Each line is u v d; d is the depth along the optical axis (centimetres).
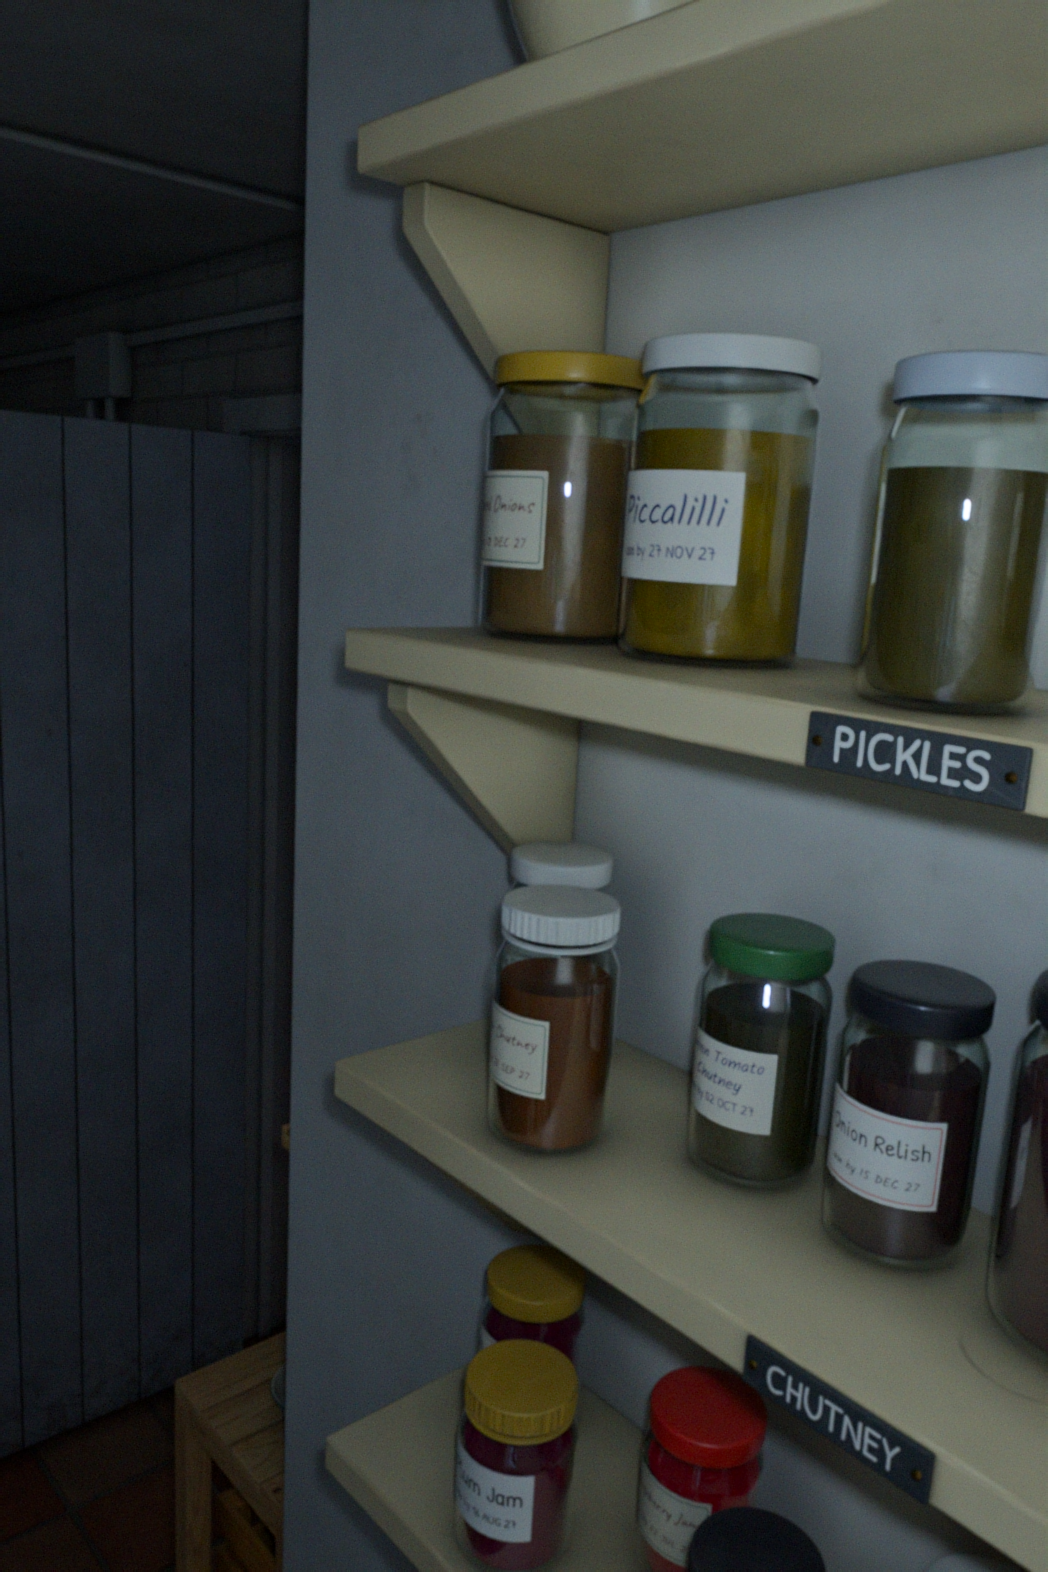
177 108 152.7
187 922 241.8
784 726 45.9
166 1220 251.4
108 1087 237.5
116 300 274.7
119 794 227.8
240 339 235.3
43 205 205.4
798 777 66.3
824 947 59.0
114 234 223.9
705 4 45.6
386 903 97.5
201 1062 249.8
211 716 236.8
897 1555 66.0
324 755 102.4
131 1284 249.0
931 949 61.1
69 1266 239.4
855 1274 54.2
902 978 55.2
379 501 93.2
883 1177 53.6
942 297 57.5
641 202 65.5
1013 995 58.1
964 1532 62.8
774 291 64.6
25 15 126.5
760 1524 59.5
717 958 60.0
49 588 212.7
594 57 50.0
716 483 54.7
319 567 100.3
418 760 92.4
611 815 77.4
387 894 97.2
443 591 88.2
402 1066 72.5
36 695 214.7
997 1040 58.9
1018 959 57.7
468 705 71.9
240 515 232.9
